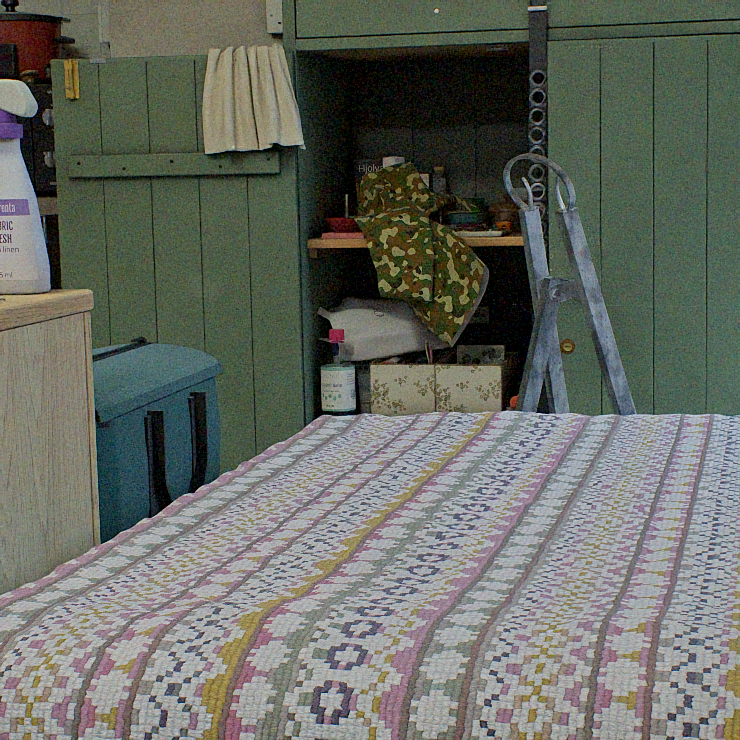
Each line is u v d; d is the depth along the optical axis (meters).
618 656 1.148
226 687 1.163
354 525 1.609
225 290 3.220
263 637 1.215
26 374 1.648
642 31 3.015
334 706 1.136
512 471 1.882
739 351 3.042
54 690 1.183
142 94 3.194
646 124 3.016
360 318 3.405
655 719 1.091
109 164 3.205
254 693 1.155
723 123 2.994
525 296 3.568
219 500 1.770
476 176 3.581
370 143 3.623
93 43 4.072
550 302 2.523
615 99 3.020
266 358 3.225
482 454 1.991
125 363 2.158
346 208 3.464
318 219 3.344
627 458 1.946
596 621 1.205
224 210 3.199
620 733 1.088
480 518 1.637
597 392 3.095
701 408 3.067
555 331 2.646
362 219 3.224
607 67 3.014
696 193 3.018
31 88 3.690
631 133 3.023
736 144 2.995
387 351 3.403
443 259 3.189
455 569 1.431
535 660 1.152
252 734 1.140
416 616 1.245
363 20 3.126
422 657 1.168
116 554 1.525
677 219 3.030
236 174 3.187
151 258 3.234
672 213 3.030
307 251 3.258
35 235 1.747
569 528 1.579
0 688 1.196
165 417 2.108
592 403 3.099
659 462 1.921
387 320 3.426
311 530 1.604
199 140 3.189
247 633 1.221
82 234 3.249
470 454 1.987
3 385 1.596
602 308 2.447
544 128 3.067
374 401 3.322
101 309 3.264
